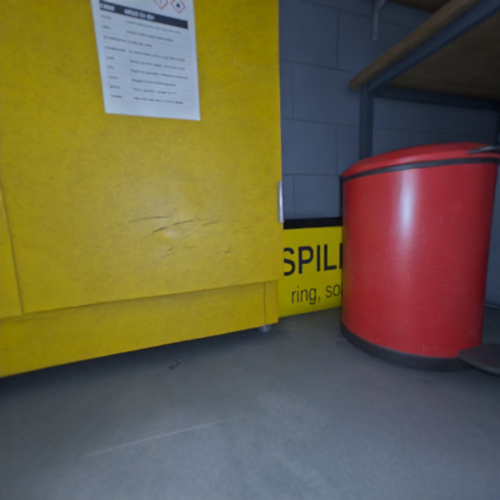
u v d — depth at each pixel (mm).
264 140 460
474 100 1210
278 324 616
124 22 369
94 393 390
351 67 1068
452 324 397
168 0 385
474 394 358
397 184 397
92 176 378
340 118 1079
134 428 320
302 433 302
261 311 537
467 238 379
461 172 366
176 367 451
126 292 412
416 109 1209
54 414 352
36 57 342
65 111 358
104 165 381
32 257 365
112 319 442
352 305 495
